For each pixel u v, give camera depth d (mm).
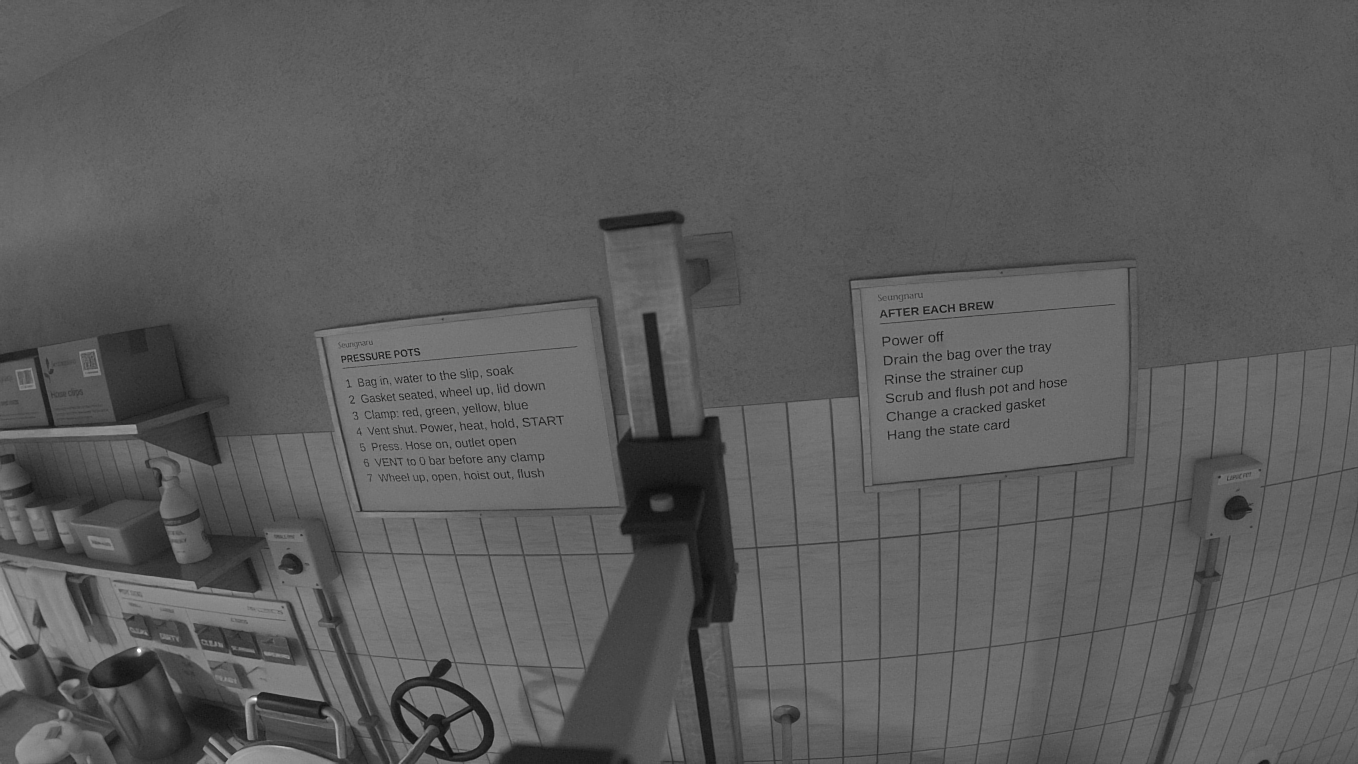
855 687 1110
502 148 1010
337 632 1218
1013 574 1035
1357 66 787
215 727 1307
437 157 1025
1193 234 897
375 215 1056
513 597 1157
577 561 1125
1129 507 989
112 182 1117
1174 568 997
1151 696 1046
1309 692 1002
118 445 1234
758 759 1166
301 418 1146
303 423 1147
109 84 1080
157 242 1125
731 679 646
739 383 1033
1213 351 924
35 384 980
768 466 1052
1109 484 987
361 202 1055
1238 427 939
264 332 1124
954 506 1027
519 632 1171
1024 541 1023
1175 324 927
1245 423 936
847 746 1138
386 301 1081
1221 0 813
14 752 1057
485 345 1066
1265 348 909
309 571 1138
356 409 1119
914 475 1019
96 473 1263
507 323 1055
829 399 1021
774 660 1117
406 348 1085
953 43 897
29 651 1375
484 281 1053
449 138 1017
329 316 1100
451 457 1112
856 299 976
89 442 1249
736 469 1059
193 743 1233
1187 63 846
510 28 973
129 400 1001
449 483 1122
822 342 1006
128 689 1125
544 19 964
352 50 1008
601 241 1019
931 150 933
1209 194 881
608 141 989
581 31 961
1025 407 978
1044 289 942
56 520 1100
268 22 1016
